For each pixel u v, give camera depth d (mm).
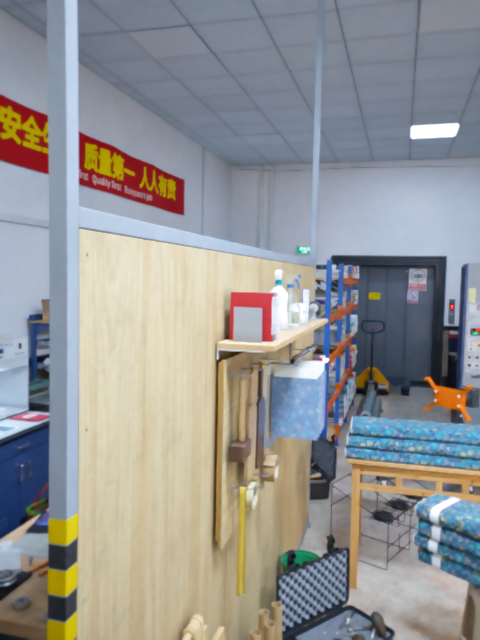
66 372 1096
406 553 3909
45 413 4256
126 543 1369
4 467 3690
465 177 9672
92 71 5940
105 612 1284
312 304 3206
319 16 4025
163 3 4452
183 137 8388
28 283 5045
